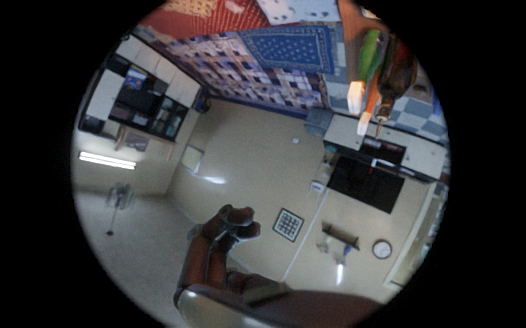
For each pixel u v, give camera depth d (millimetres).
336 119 2425
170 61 3063
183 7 944
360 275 2214
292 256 2733
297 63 1760
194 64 2909
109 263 1717
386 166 2206
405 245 2017
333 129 2418
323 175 2750
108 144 3058
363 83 374
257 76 2456
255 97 3363
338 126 2392
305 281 2549
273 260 2865
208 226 108
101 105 2388
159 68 2931
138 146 3247
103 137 2581
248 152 3569
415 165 1845
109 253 1872
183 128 4372
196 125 4560
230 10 874
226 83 3253
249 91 3179
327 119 2453
